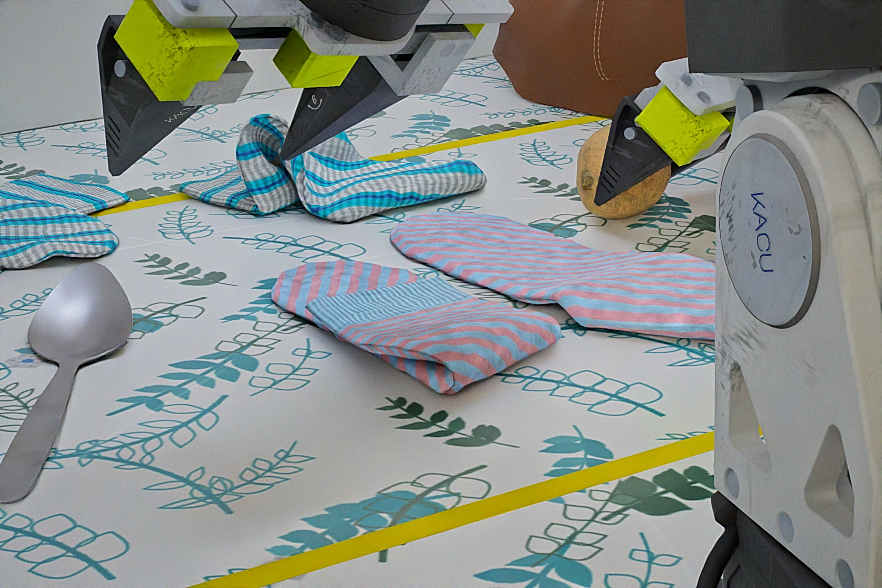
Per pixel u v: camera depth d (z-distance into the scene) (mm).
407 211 953
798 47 343
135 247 907
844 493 377
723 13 366
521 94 1171
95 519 627
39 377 749
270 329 795
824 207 339
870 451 336
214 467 664
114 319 788
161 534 615
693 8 378
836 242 338
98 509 634
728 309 381
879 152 340
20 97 1120
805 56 342
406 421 699
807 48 342
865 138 343
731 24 364
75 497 643
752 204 362
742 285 370
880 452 337
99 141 1100
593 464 659
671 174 945
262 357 764
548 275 830
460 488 643
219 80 603
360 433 689
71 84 1136
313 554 599
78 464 669
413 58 671
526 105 1160
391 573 586
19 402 725
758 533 382
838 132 345
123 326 782
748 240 365
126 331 777
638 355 757
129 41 585
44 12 1114
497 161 1039
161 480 655
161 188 1003
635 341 772
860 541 343
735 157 366
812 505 360
